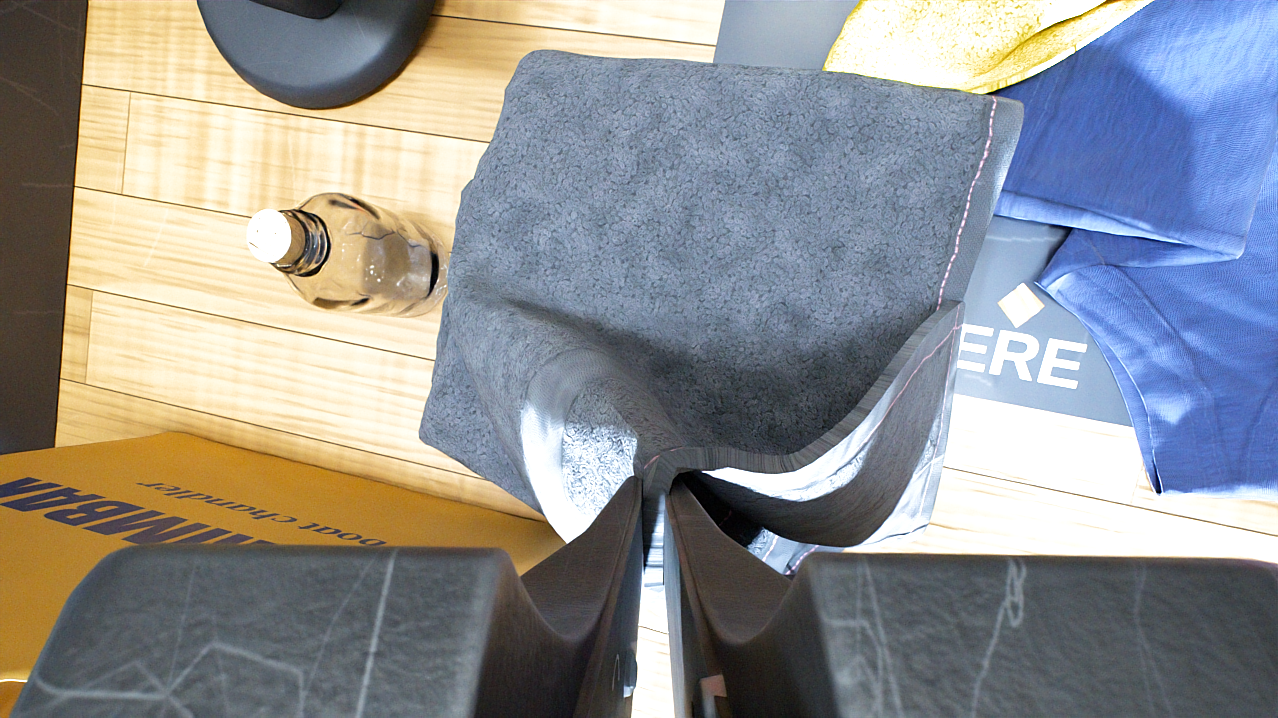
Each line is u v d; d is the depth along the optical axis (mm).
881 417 187
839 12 279
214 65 339
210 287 353
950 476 290
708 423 280
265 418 354
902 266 269
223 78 339
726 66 264
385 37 303
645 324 284
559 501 204
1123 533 278
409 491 335
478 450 305
